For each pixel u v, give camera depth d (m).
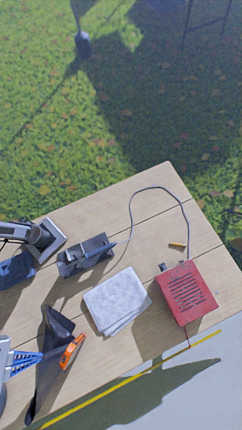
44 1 2.818
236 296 0.603
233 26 2.256
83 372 0.563
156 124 1.817
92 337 0.593
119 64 2.190
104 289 0.623
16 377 0.571
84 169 1.715
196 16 2.381
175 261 0.654
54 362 0.502
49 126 1.932
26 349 0.595
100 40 2.353
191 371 0.665
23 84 2.155
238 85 1.903
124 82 2.030
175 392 0.605
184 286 0.538
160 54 2.170
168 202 0.733
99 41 2.374
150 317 0.600
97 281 0.650
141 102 1.938
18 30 2.586
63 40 2.402
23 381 0.566
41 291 0.653
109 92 2.038
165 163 0.796
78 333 0.600
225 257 0.646
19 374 0.573
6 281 0.642
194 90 1.931
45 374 0.476
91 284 0.648
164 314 0.600
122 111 1.900
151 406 0.604
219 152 1.670
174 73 2.068
